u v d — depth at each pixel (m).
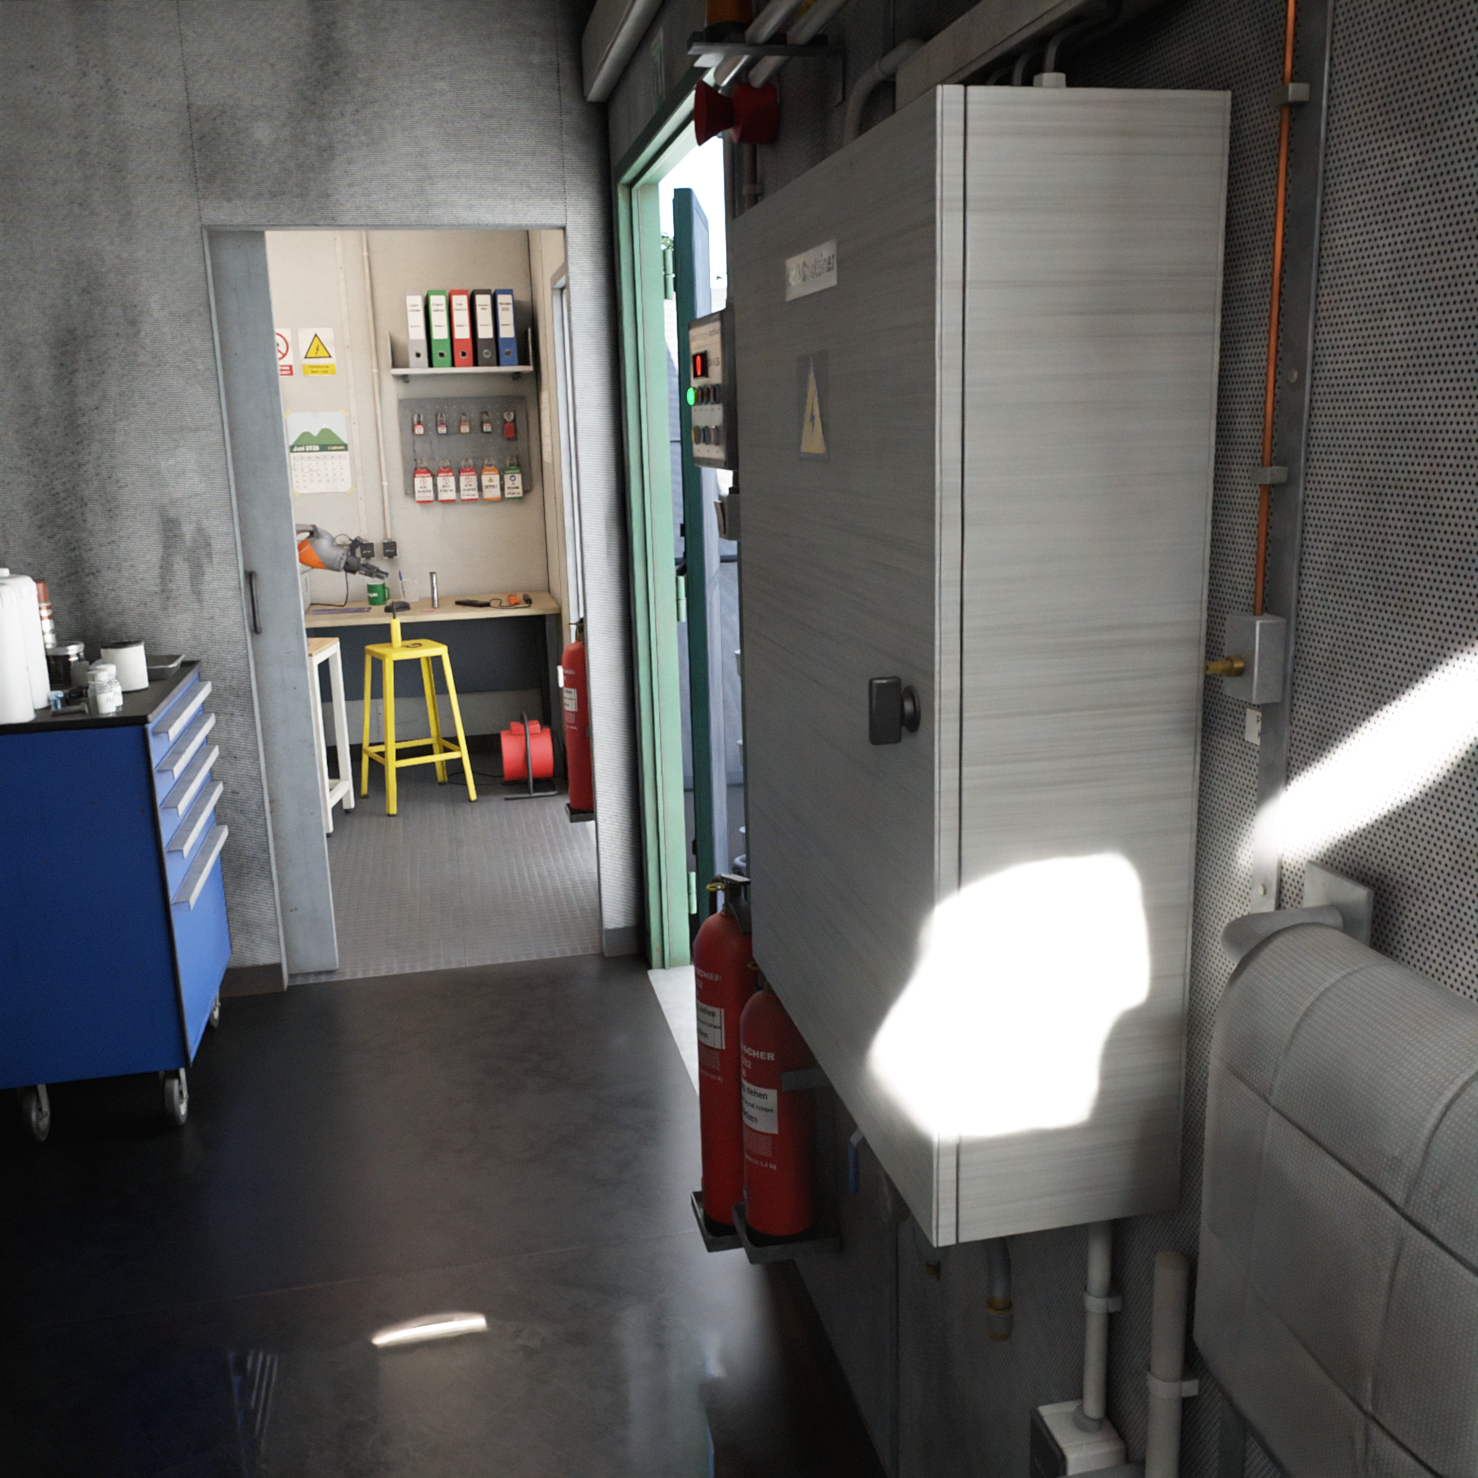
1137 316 0.921
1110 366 0.924
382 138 3.504
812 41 1.660
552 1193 2.852
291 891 3.956
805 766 1.307
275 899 3.858
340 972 4.042
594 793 4.024
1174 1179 1.077
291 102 3.444
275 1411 2.242
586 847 5.153
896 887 1.064
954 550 0.929
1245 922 0.817
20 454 3.486
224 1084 3.370
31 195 3.369
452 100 3.519
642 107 3.081
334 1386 2.296
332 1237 2.720
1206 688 0.987
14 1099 3.325
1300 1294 0.679
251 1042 3.597
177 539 3.606
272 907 3.863
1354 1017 0.663
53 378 3.465
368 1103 3.254
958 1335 1.620
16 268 3.396
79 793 2.914
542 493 6.499
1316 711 0.864
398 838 5.336
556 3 3.521
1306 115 0.823
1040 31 1.035
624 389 3.650
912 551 0.970
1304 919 0.827
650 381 3.631
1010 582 0.942
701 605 3.791
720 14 1.942
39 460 3.498
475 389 6.337
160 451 3.552
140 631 3.635
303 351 6.147
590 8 3.540
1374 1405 0.627
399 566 6.434
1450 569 0.741
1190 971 1.039
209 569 3.638
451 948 4.201
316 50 3.431
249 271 3.589
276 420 3.680
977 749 0.963
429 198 3.557
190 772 3.305
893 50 1.436
